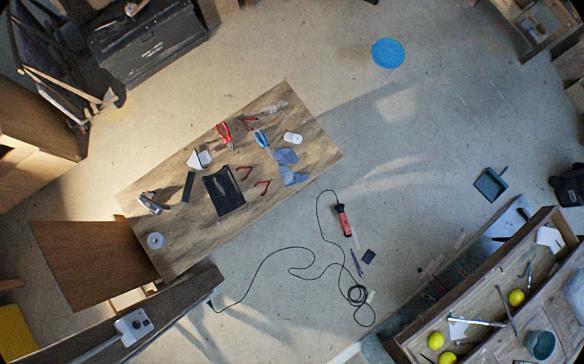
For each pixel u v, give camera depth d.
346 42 2.579
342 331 2.214
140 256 1.837
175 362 2.178
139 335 0.893
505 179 2.388
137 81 2.439
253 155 1.707
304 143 1.717
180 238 1.636
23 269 2.280
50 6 2.689
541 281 1.454
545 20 2.648
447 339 1.418
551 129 2.458
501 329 1.301
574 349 1.276
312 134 1.725
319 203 2.363
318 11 2.630
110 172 2.408
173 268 1.611
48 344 2.184
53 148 2.051
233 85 2.519
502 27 2.619
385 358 2.115
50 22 2.654
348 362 2.177
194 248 1.628
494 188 2.376
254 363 2.179
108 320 0.868
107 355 0.767
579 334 1.289
